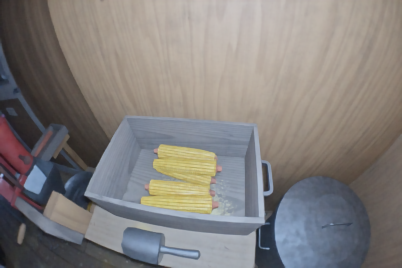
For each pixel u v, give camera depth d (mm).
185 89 444
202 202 398
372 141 468
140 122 497
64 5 259
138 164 561
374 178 540
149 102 496
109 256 878
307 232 470
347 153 540
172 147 513
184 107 494
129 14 298
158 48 361
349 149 521
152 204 404
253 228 335
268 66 360
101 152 800
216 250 397
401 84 279
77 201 726
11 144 254
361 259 377
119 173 462
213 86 426
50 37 327
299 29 281
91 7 277
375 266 344
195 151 510
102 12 290
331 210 507
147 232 401
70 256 816
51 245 829
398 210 349
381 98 338
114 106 527
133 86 455
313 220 493
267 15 275
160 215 321
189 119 478
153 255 378
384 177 477
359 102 371
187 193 431
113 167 430
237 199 483
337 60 307
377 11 182
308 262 411
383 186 473
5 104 637
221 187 509
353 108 391
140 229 392
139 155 586
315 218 497
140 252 379
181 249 367
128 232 410
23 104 591
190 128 495
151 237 405
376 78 303
